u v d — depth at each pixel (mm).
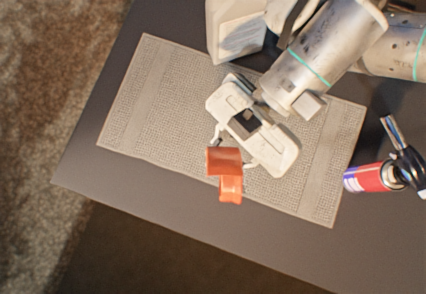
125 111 807
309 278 750
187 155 791
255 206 776
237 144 797
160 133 799
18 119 1644
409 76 503
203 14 855
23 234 1553
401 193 785
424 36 460
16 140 1627
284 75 496
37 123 1642
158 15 853
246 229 767
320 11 478
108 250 1521
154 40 839
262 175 786
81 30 1727
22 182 1593
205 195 778
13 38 1715
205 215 771
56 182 779
